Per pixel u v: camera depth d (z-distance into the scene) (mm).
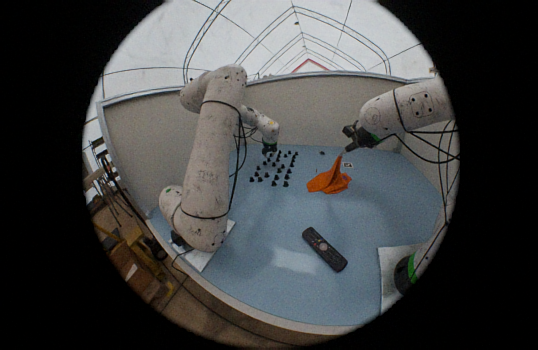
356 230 370
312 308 174
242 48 5654
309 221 462
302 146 1245
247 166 979
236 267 313
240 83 266
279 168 840
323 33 5422
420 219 272
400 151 834
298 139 1269
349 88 851
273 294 229
